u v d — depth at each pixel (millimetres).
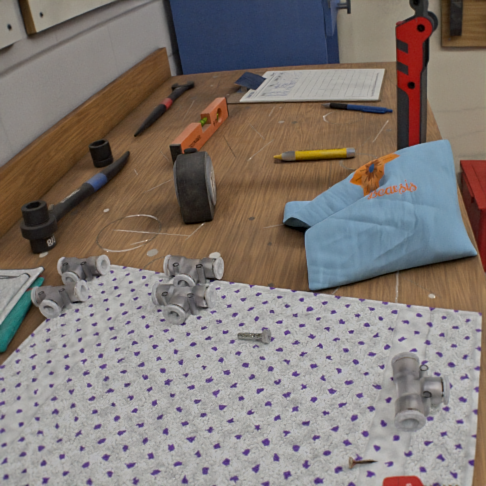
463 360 391
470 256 510
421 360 399
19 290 542
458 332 418
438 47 1819
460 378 376
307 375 405
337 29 1865
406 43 576
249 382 407
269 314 474
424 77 605
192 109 1036
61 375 437
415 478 307
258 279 529
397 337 425
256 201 669
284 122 901
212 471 340
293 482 324
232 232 613
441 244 487
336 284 494
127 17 1090
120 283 547
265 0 1228
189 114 1011
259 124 908
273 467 336
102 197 744
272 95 1026
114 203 721
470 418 343
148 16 1200
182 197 619
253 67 1336
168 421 382
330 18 1224
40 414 400
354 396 380
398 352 411
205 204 623
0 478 346
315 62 1295
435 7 1738
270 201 664
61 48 846
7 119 715
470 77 1854
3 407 409
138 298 521
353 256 486
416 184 490
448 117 1964
